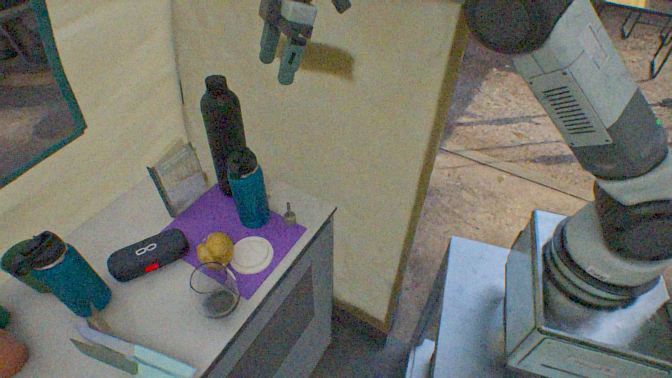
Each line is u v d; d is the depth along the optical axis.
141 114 1.046
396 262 1.121
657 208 0.476
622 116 0.433
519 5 0.378
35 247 0.596
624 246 0.531
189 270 0.800
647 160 0.448
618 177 0.475
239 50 0.893
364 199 1.002
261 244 0.826
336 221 1.151
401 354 1.538
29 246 0.594
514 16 0.391
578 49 0.400
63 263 0.626
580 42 0.400
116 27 0.812
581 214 0.625
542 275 0.626
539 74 0.440
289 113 0.949
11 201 0.818
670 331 0.560
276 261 0.813
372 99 0.777
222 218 0.894
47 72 0.731
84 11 0.712
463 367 0.754
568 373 0.629
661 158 0.455
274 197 0.945
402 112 0.763
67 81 0.781
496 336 0.795
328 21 0.721
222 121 0.780
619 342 0.549
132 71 0.929
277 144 1.057
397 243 1.058
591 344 0.551
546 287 0.610
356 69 0.752
